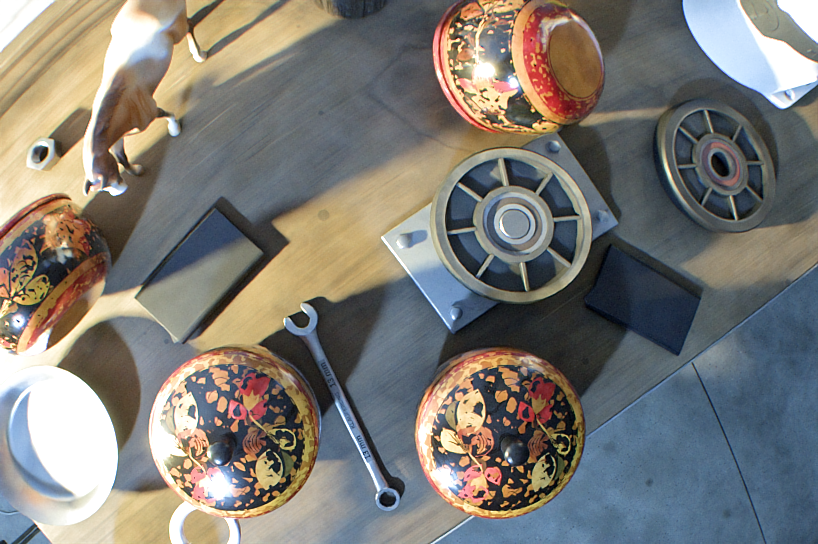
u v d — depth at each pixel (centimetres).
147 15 27.6
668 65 39.4
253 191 44.5
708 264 47.0
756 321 135.2
